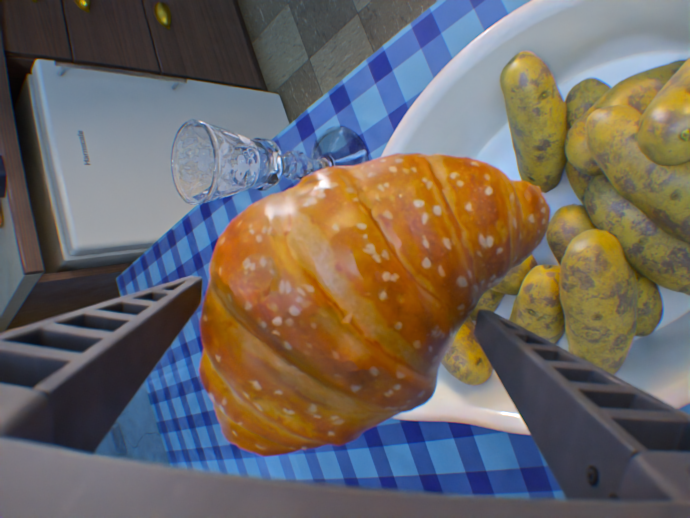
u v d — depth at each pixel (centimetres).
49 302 112.8
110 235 100.9
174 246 72.5
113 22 122.3
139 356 10.5
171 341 12.8
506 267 14.8
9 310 105.5
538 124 28.2
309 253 13.2
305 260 13.1
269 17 162.8
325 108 48.9
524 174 32.2
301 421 14.2
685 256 23.7
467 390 33.8
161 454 264.0
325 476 55.6
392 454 48.3
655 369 26.1
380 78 43.9
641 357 28.2
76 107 105.0
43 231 106.7
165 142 119.2
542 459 37.6
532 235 14.9
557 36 27.6
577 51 28.9
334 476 54.6
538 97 27.3
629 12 24.8
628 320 25.5
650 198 21.8
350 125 47.0
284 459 60.5
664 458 7.0
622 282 24.4
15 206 88.4
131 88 117.4
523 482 38.9
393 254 13.3
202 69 139.4
